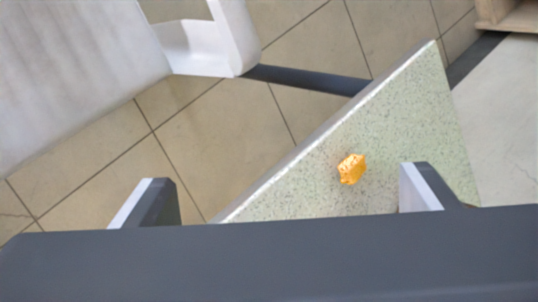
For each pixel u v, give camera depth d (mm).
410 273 84
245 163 1611
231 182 1597
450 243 90
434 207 129
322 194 755
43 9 829
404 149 829
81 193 1360
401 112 811
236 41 789
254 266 89
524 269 82
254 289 84
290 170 717
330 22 1686
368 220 99
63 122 875
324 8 1664
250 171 1626
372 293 81
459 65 2001
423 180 147
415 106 826
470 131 1693
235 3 776
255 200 696
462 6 2013
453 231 93
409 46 1894
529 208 98
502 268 83
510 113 1684
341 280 84
